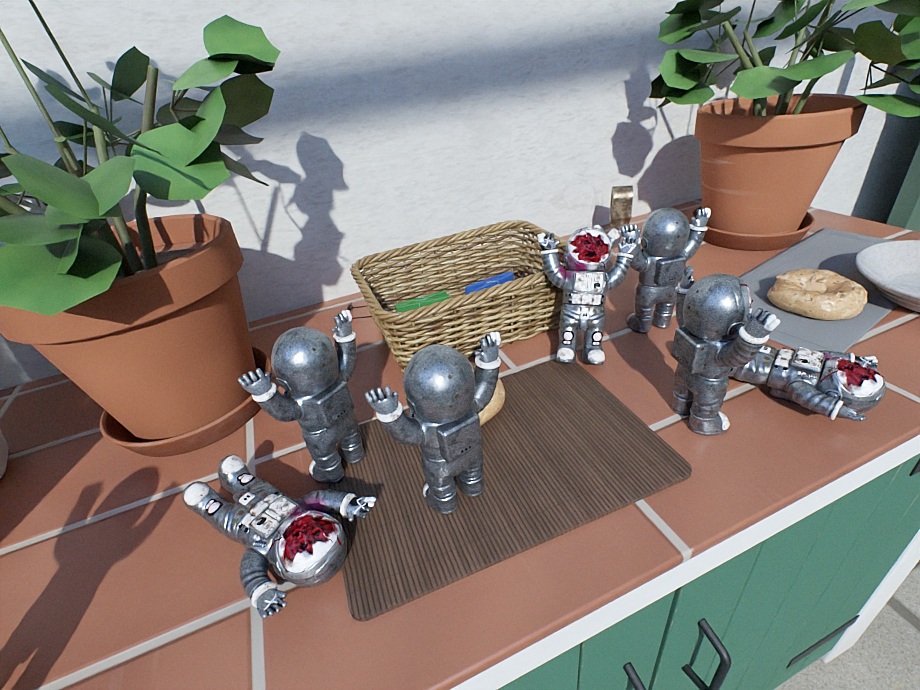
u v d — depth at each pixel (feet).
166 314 1.197
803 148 1.915
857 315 1.689
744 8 2.441
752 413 1.348
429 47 1.952
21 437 1.639
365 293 1.648
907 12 1.597
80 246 1.032
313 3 1.731
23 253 0.983
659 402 1.429
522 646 0.914
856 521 1.757
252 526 1.043
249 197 1.958
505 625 0.937
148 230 1.334
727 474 1.181
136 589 1.094
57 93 0.836
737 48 1.949
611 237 2.274
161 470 1.421
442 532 1.116
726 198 2.185
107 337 1.175
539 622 0.934
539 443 1.323
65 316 1.092
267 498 1.122
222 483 1.225
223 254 1.320
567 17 2.112
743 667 2.208
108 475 1.429
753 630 1.942
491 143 2.256
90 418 1.689
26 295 0.946
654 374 1.544
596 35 2.204
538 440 1.334
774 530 1.207
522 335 1.773
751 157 2.003
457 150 2.208
